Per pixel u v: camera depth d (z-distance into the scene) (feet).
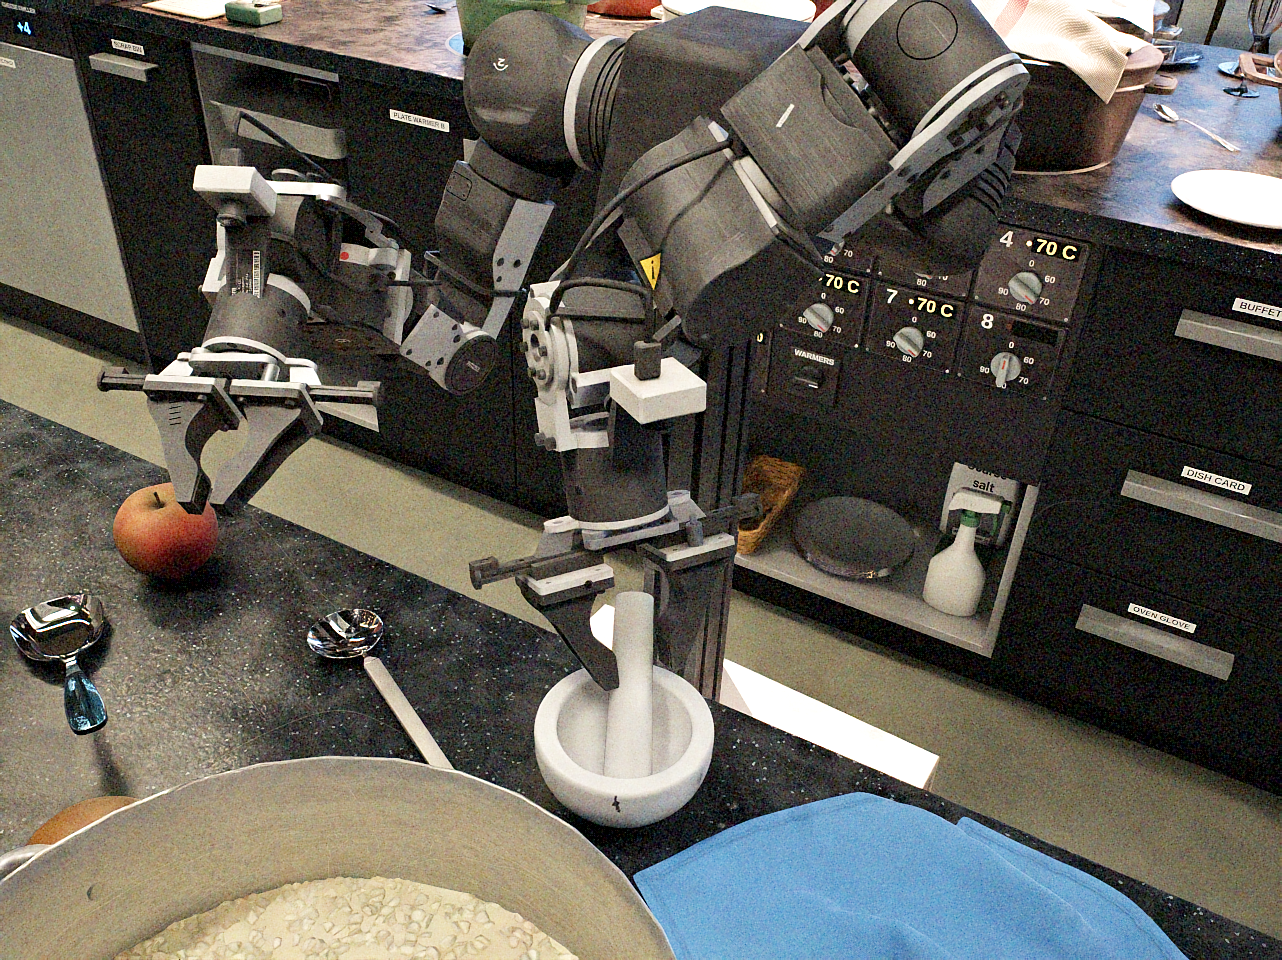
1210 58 6.958
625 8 7.179
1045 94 4.967
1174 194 4.854
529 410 7.026
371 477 8.092
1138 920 2.013
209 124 7.308
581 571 2.034
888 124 1.826
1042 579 5.820
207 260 7.839
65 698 2.148
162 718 2.334
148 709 2.352
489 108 2.754
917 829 2.112
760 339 5.926
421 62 6.222
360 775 1.639
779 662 6.713
